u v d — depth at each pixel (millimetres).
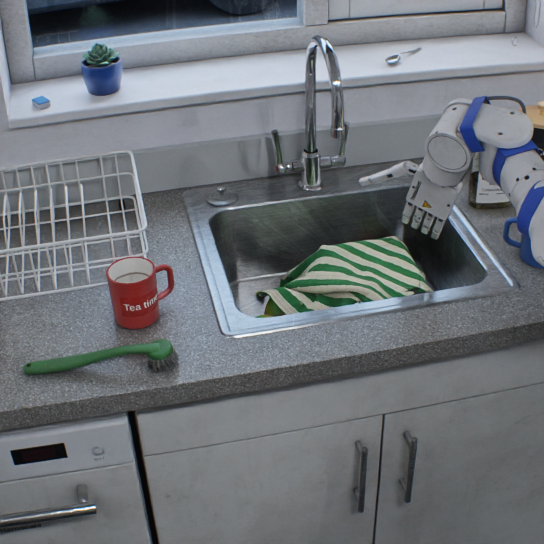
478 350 1465
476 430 1641
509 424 1655
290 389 1470
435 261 1826
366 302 1516
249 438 1517
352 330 1457
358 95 1859
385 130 1900
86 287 1535
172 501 1561
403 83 1866
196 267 1618
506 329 1453
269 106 1827
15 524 1392
